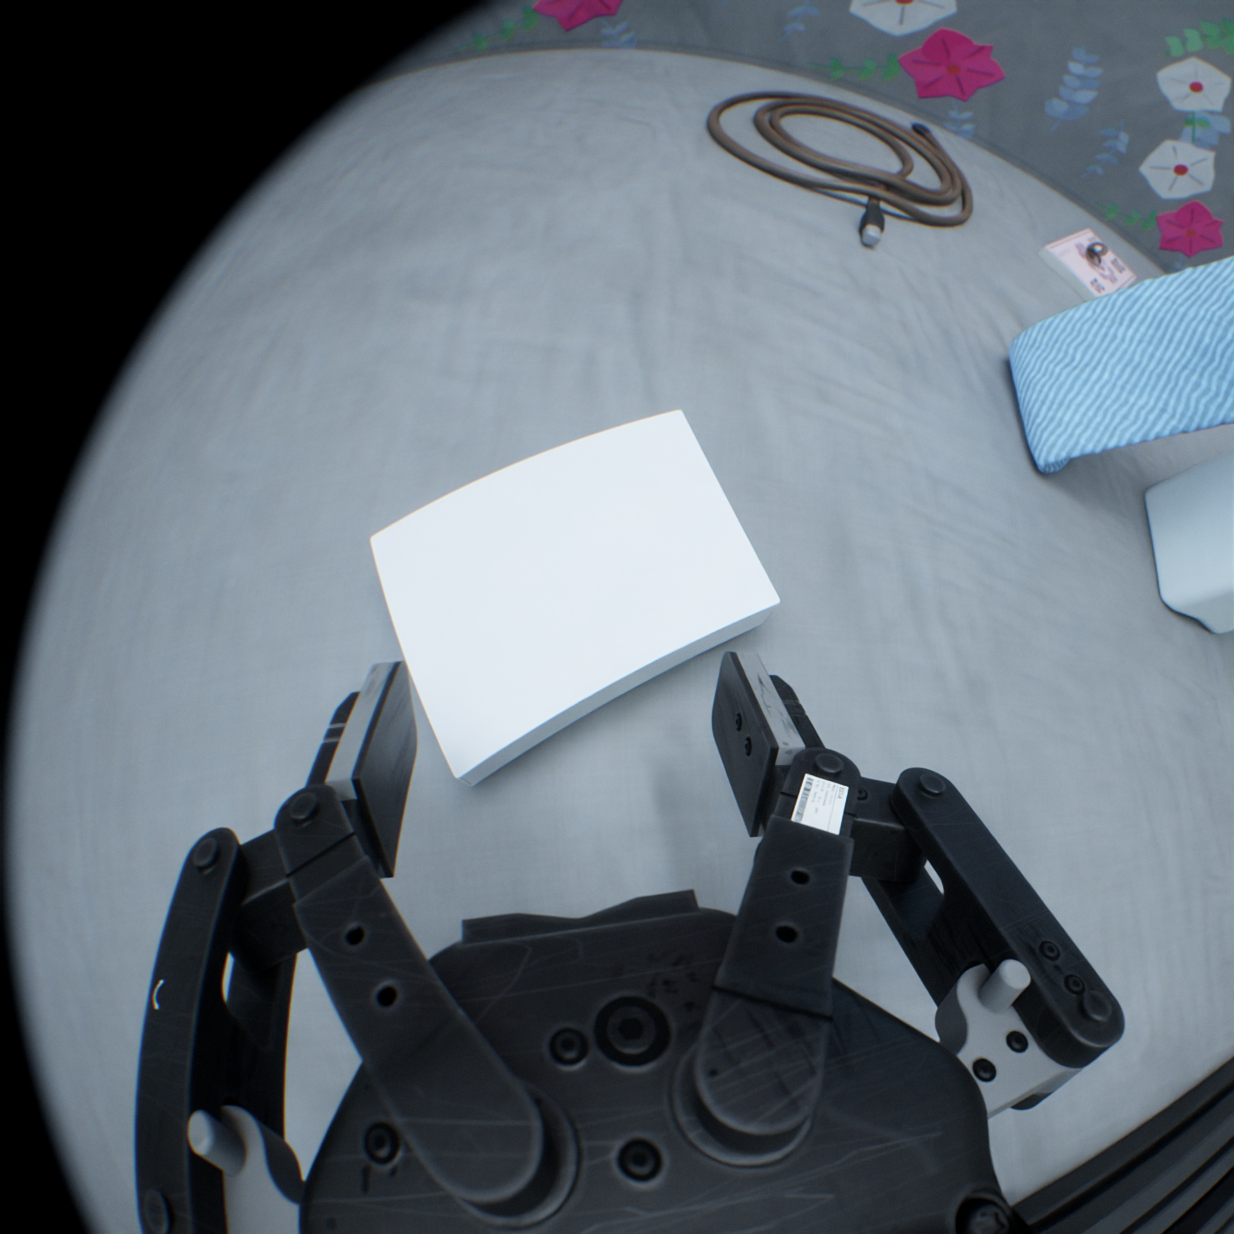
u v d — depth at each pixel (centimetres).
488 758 10.7
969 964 9.1
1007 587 23.8
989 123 24.1
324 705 9.2
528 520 10.9
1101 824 26.4
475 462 11.4
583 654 12.1
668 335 14.8
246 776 7.3
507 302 10.6
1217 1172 25.7
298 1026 8.1
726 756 11.7
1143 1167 23.6
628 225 12.8
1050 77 17.6
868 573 19.8
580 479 11.7
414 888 11.0
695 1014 5.7
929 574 21.4
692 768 16.1
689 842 16.0
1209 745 33.0
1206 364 17.7
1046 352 22.0
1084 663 26.4
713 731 12.4
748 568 14.7
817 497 18.7
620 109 9.7
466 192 6.9
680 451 13.3
